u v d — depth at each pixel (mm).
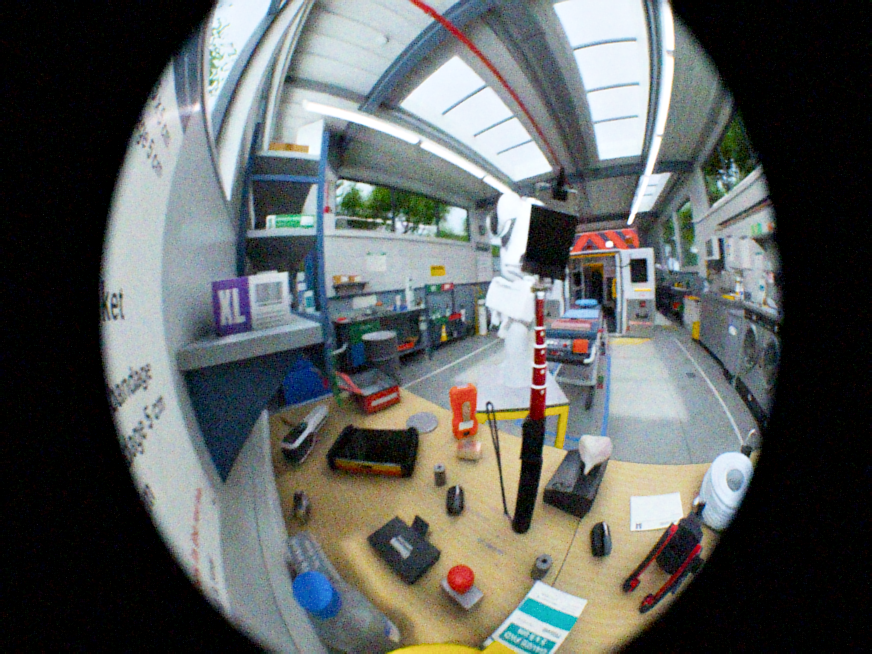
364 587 153
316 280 3020
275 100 1251
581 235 4233
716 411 617
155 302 56
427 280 4726
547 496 292
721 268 1226
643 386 1740
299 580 63
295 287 1036
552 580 137
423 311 3921
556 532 215
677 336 2614
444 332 4745
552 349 1631
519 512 236
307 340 218
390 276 4021
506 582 158
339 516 278
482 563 198
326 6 606
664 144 1794
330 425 585
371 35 1086
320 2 537
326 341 236
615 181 3893
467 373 3271
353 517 283
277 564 108
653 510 141
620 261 3645
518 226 493
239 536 85
